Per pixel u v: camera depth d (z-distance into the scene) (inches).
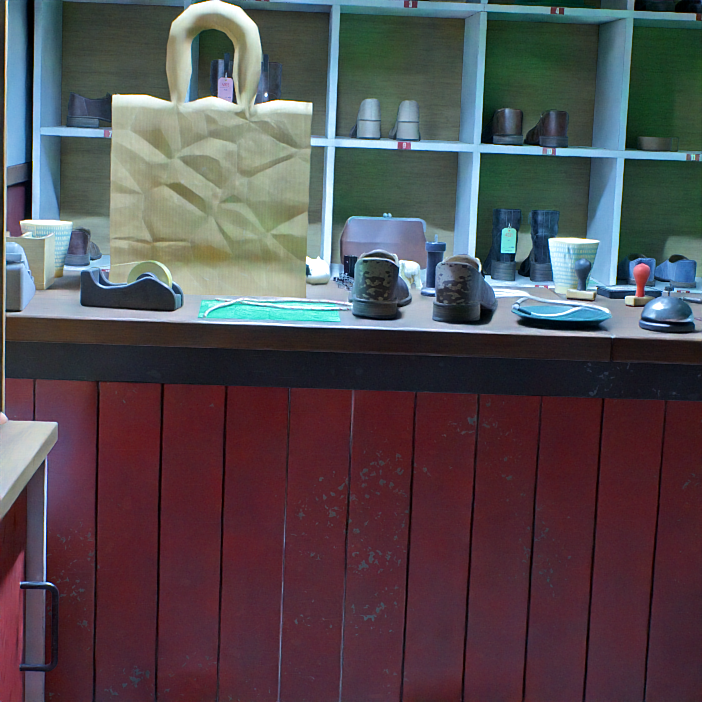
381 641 96.24
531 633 96.56
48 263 103.77
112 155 101.41
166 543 94.81
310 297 104.44
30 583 87.08
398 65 168.17
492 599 96.10
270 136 102.66
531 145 163.48
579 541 95.80
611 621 96.60
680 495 95.60
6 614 82.97
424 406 94.16
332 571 95.49
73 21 166.20
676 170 171.00
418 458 94.63
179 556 94.96
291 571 95.39
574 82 169.15
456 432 94.47
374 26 167.46
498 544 95.59
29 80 158.20
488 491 95.07
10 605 84.13
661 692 97.46
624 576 96.20
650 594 96.50
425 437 94.45
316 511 94.89
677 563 96.24
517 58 168.54
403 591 95.82
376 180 169.93
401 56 168.04
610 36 162.26
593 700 97.33
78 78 167.11
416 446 94.51
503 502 95.20
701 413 94.87
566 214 171.27
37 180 154.86
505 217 158.90
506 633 96.46
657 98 169.74
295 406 93.87
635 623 96.68
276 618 95.79
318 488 94.68
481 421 94.40
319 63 167.83
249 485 94.48
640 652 96.97
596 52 168.76
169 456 94.01
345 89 168.34
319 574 95.49
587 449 94.95
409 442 94.43
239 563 95.18
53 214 164.78
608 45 163.13
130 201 102.20
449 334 91.93
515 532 95.52
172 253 103.13
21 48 152.89
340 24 167.29
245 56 101.67
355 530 95.13
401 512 95.06
